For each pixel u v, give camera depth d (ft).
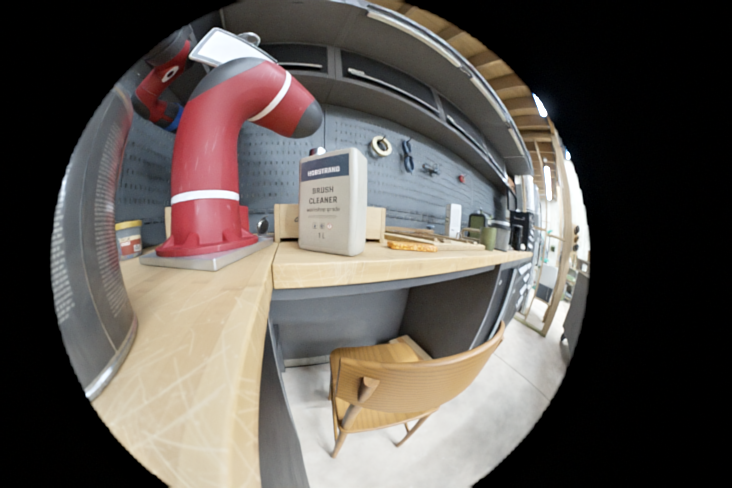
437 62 0.706
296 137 1.052
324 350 3.297
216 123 0.502
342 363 0.655
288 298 0.849
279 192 2.148
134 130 0.473
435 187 2.660
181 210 0.590
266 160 1.982
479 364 0.466
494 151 2.158
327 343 3.256
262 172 2.019
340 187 0.737
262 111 0.657
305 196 0.863
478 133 1.898
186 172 0.542
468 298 1.856
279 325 2.903
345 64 1.180
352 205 0.731
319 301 2.944
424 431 1.369
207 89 0.348
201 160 0.555
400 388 0.548
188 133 0.452
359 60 1.164
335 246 0.822
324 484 0.717
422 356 2.526
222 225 0.728
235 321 0.262
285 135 1.010
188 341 0.185
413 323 3.185
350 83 1.328
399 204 2.578
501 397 1.035
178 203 0.583
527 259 2.185
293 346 3.099
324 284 0.719
